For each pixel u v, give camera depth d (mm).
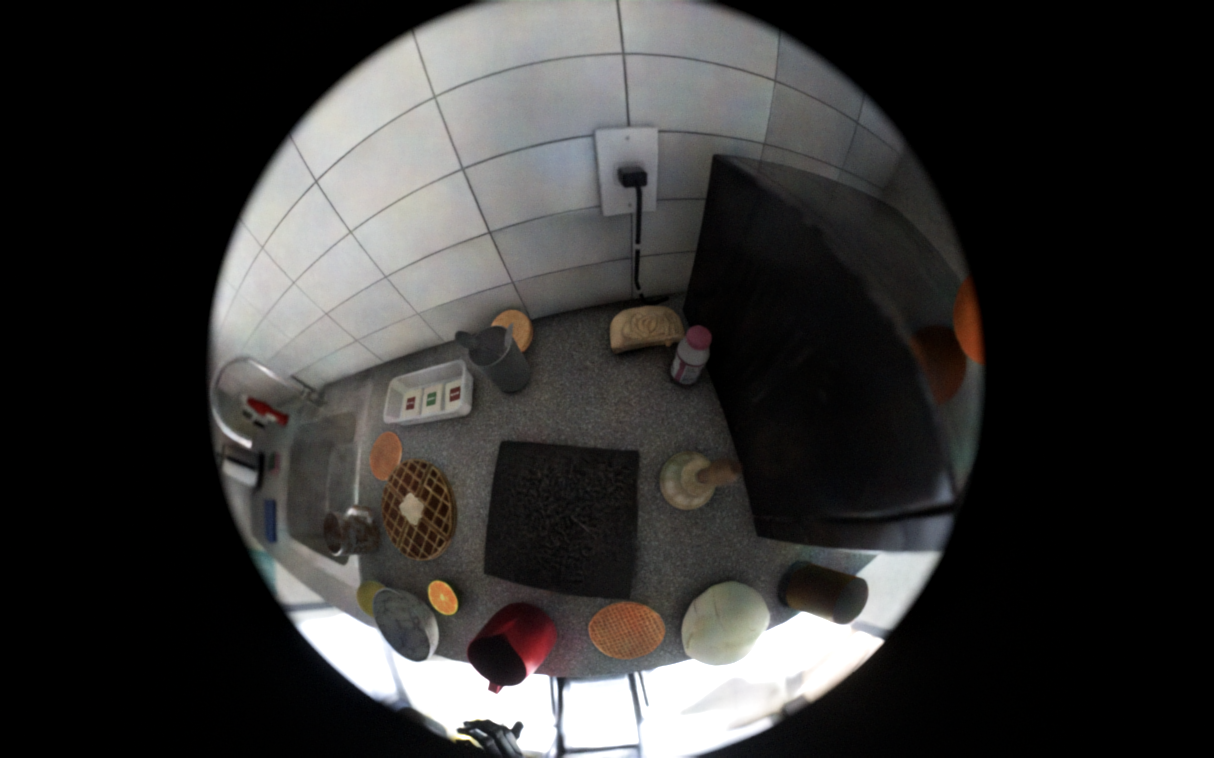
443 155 182
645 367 401
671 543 277
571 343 437
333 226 186
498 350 399
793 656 500
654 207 290
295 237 158
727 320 279
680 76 136
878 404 90
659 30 85
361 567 259
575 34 91
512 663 172
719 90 144
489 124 168
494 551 266
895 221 140
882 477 82
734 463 174
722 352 310
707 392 369
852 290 98
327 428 479
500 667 156
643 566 267
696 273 331
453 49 76
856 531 95
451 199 235
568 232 321
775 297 181
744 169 160
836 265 105
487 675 132
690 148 221
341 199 163
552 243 333
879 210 149
